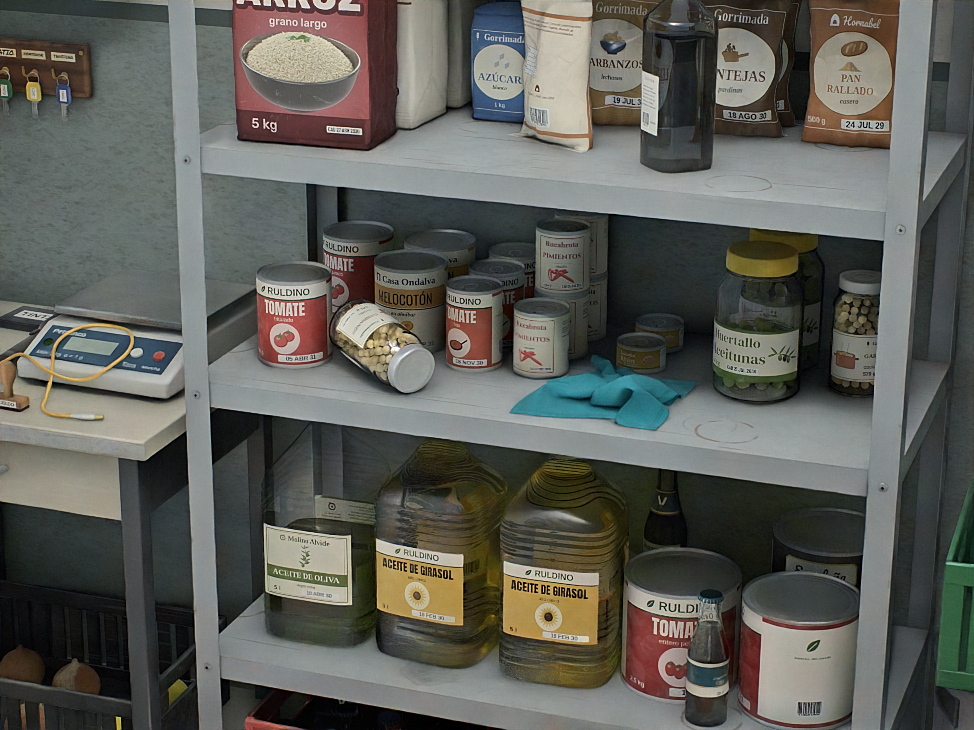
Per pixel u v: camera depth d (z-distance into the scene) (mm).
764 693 2779
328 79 2693
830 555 2868
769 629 2747
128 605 2978
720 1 2757
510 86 2839
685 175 2610
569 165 2653
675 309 3057
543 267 2894
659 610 2809
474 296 2843
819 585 2835
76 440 2889
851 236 2485
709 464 2632
